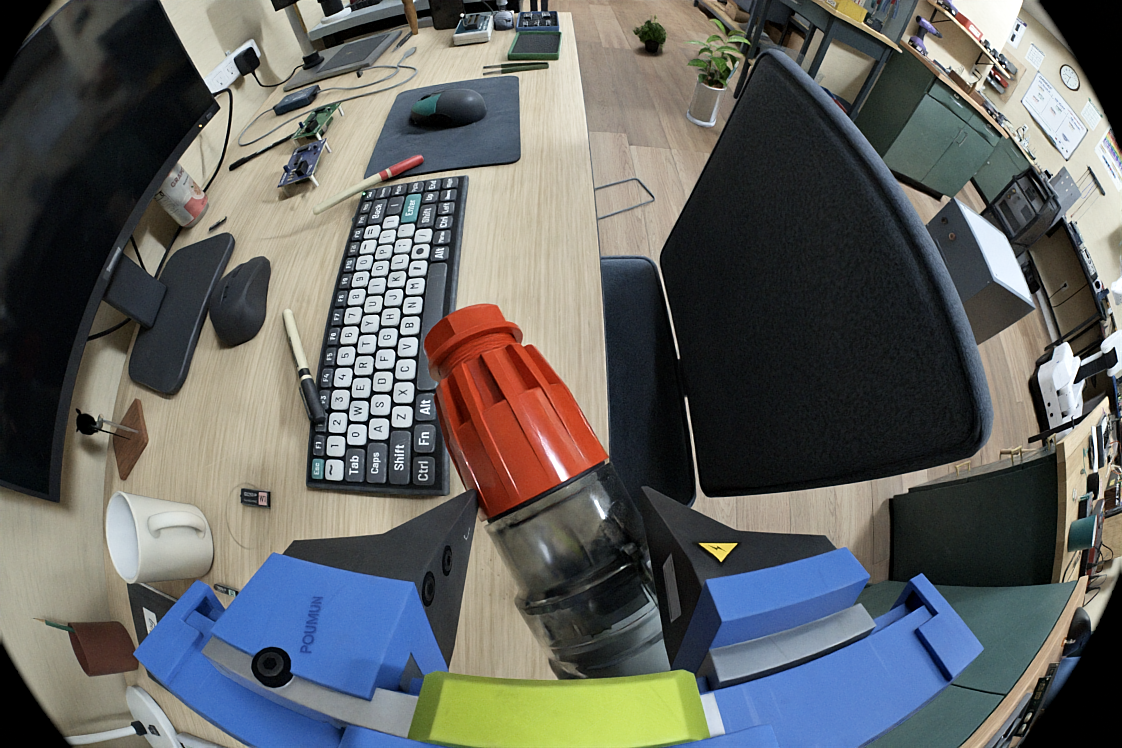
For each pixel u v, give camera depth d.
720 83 1.327
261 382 0.291
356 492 0.257
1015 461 0.408
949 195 1.338
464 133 0.396
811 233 0.256
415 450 0.255
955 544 0.518
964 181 1.168
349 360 0.281
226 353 0.303
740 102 0.316
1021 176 0.680
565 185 0.361
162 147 0.230
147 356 0.291
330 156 0.405
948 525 0.569
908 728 0.125
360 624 0.050
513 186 0.362
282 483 0.258
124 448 0.253
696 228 0.469
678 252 0.540
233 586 0.220
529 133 0.397
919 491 0.729
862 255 0.199
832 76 1.257
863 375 0.210
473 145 0.386
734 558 0.067
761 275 0.343
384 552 0.074
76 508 0.186
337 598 0.055
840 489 0.905
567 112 0.414
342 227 0.353
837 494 0.900
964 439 0.123
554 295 0.313
